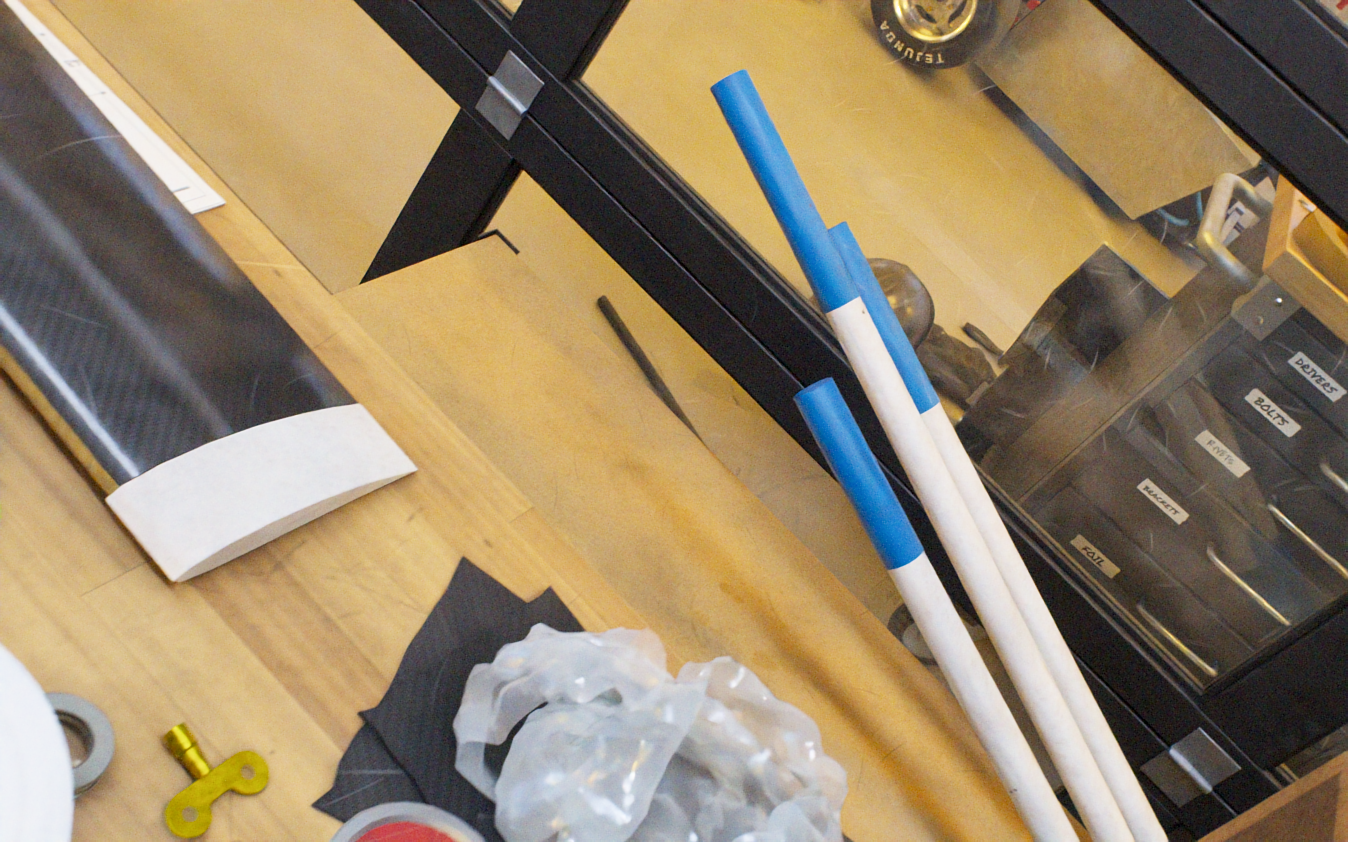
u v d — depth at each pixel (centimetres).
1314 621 137.0
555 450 124.4
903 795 119.9
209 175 79.3
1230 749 145.0
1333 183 122.0
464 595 68.8
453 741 62.4
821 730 119.5
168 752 55.0
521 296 136.9
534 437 124.0
